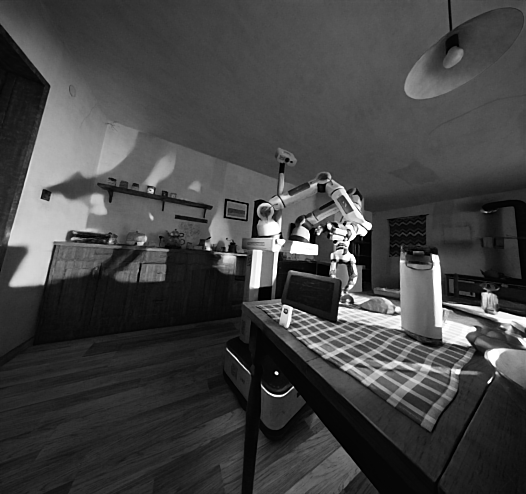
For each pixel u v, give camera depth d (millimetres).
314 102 1532
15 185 1029
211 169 2585
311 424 873
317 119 1721
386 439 180
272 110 1658
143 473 637
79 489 583
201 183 2494
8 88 1033
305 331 406
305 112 1649
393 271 4281
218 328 1816
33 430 745
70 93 1348
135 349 1353
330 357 310
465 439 184
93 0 990
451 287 2892
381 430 186
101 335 1499
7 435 719
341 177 2932
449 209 3526
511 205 2708
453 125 1654
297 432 829
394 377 271
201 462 683
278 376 864
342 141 2016
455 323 552
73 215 1608
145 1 975
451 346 392
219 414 885
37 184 1171
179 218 2294
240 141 2177
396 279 4201
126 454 689
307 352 322
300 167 2707
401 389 247
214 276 2033
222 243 2601
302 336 379
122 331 1573
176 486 610
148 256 1708
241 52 1190
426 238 3793
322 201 3574
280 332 393
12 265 1077
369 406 215
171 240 2021
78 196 1642
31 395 903
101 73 1428
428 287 401
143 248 1676
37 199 1188
